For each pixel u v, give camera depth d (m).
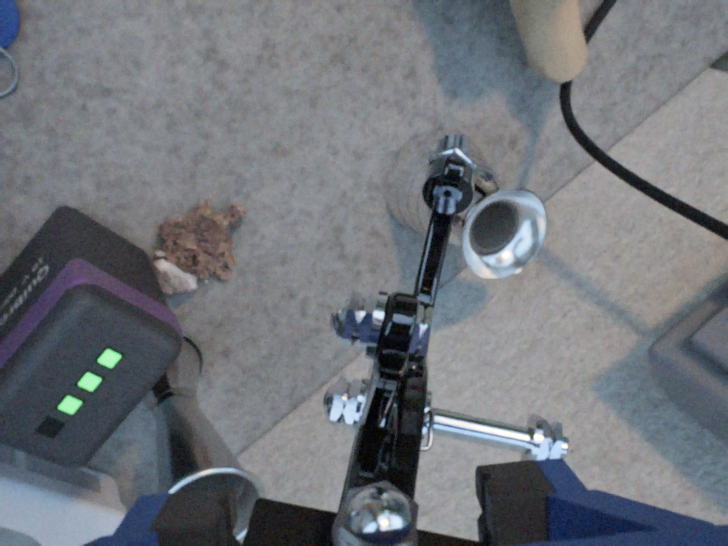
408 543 0.101
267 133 0.381
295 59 0.370
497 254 0.396
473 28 0.405
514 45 0.421
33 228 0.352
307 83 0.378
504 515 0.113
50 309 0.288
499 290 0.455
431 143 0.412
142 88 0.345
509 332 0.430
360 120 0.400
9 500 0.369
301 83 0.377
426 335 0.117
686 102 0.485
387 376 0.120
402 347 0.115
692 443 0.336
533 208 0.386
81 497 0.392
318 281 0.434
